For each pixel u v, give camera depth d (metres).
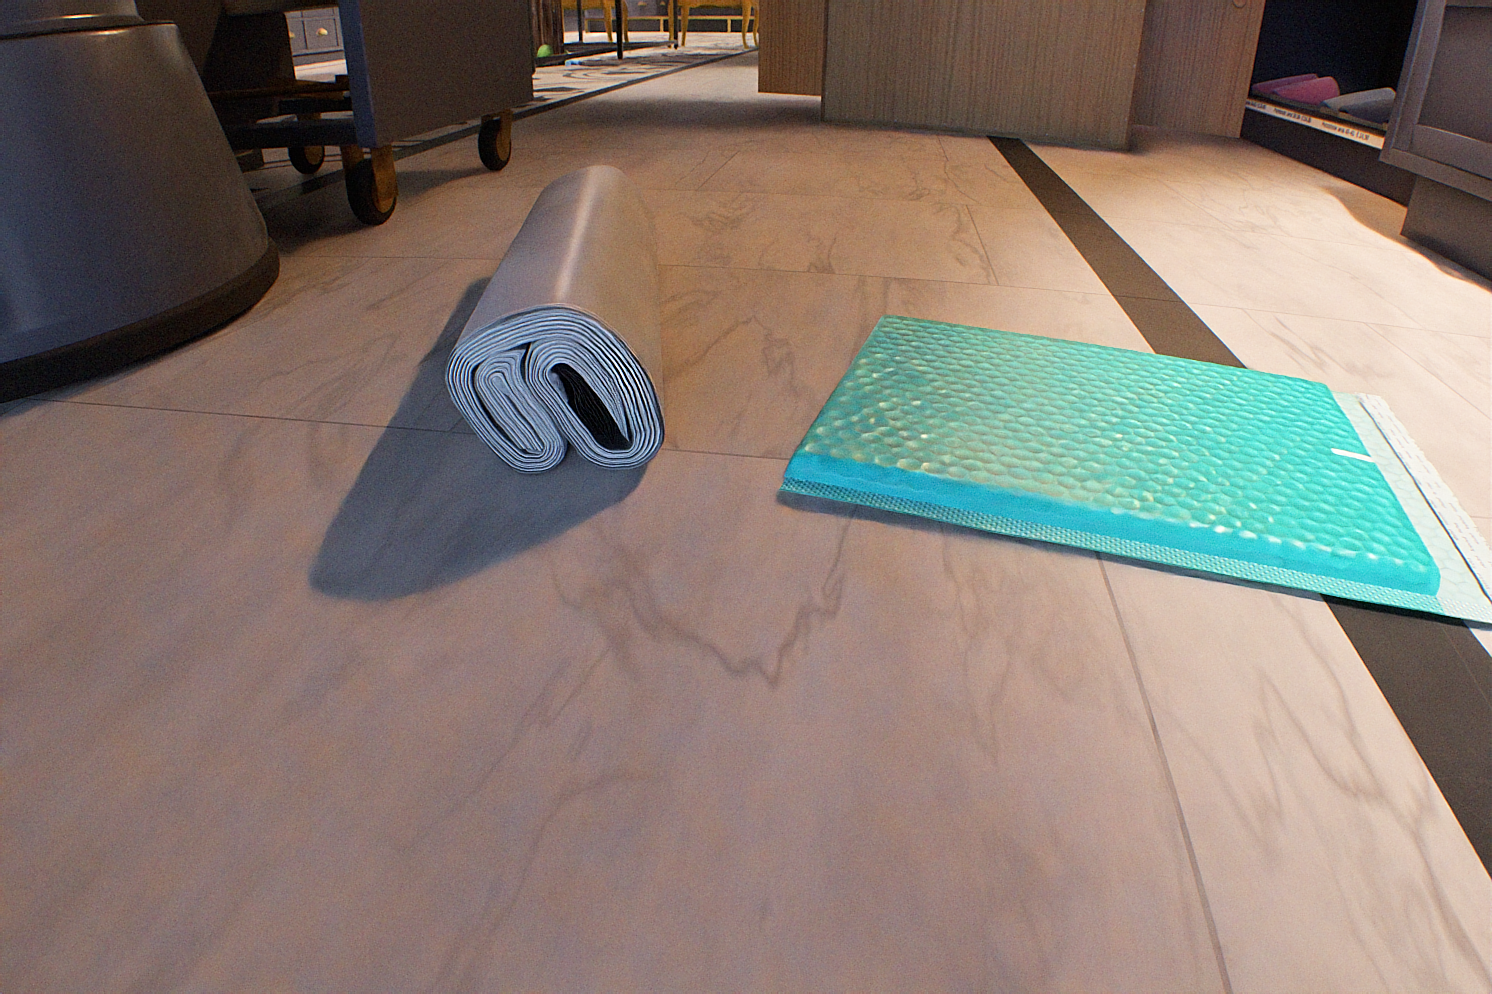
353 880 0.212
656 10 9.694
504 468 0.411
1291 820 0.228
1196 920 0.202
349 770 0.245
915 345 0.519
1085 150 1.444
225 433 0.442
